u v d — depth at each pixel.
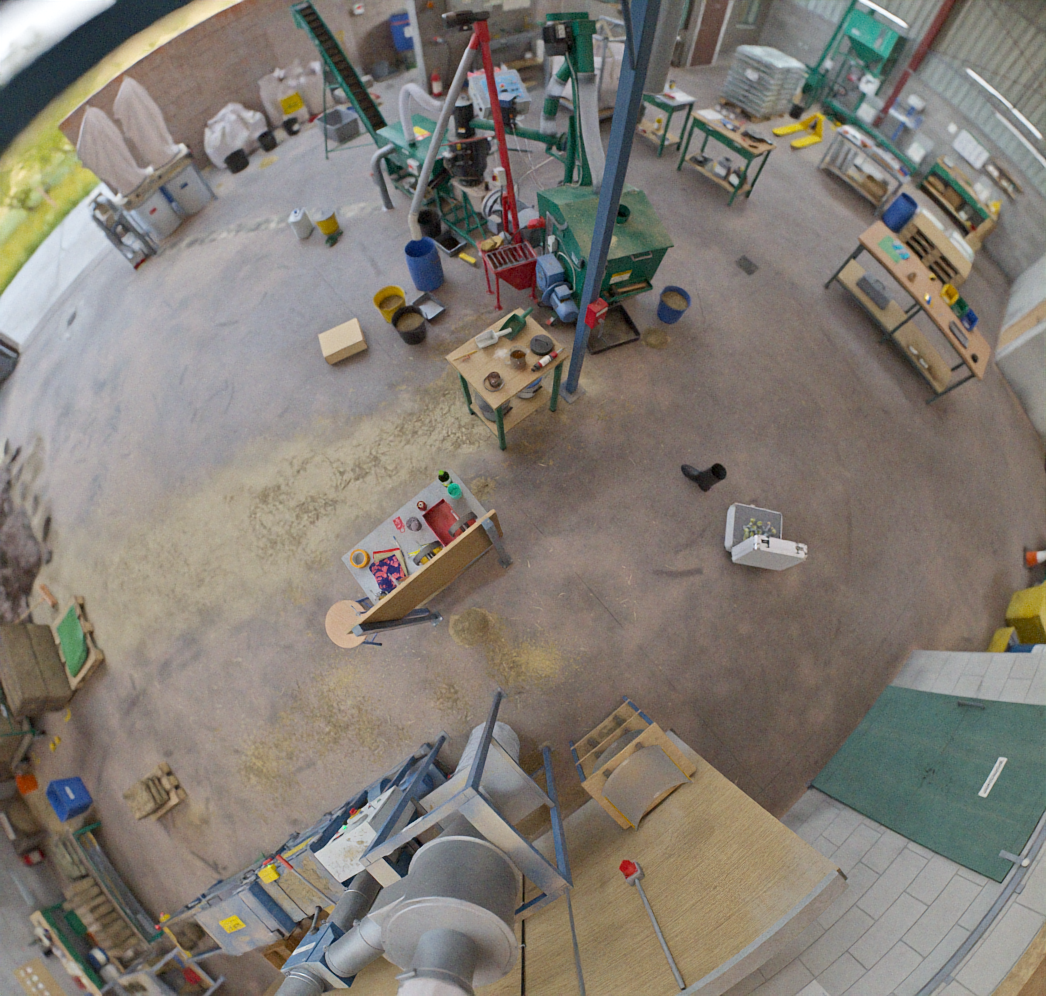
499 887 1.058
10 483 3.372
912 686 2.651
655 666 3.019
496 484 3.326
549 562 3.195
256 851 2.614
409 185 4.023
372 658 3.032
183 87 3.049
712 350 3.612
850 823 2.083
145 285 3.973
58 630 2.835
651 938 1.184
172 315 3.811
